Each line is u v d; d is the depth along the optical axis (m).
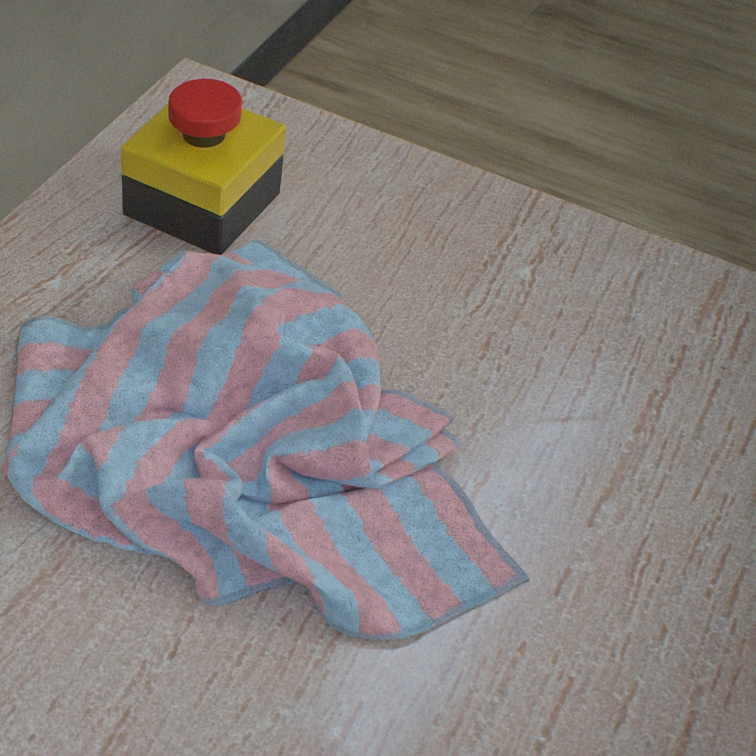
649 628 0.573
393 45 2.139
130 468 0.600
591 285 0.706
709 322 0.687
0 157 1.532
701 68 2.081
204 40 1.833
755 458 0.630
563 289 0.705
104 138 0.794
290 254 0.727
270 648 0.572
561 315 0.693
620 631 0.573
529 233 0.733
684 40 2.129
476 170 0.767
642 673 0.560
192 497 0.571
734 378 0.662
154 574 0.597
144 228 0.743
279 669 0.565
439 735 0.544
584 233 0.732
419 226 0.738
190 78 0.829
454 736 0.544
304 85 2.077
